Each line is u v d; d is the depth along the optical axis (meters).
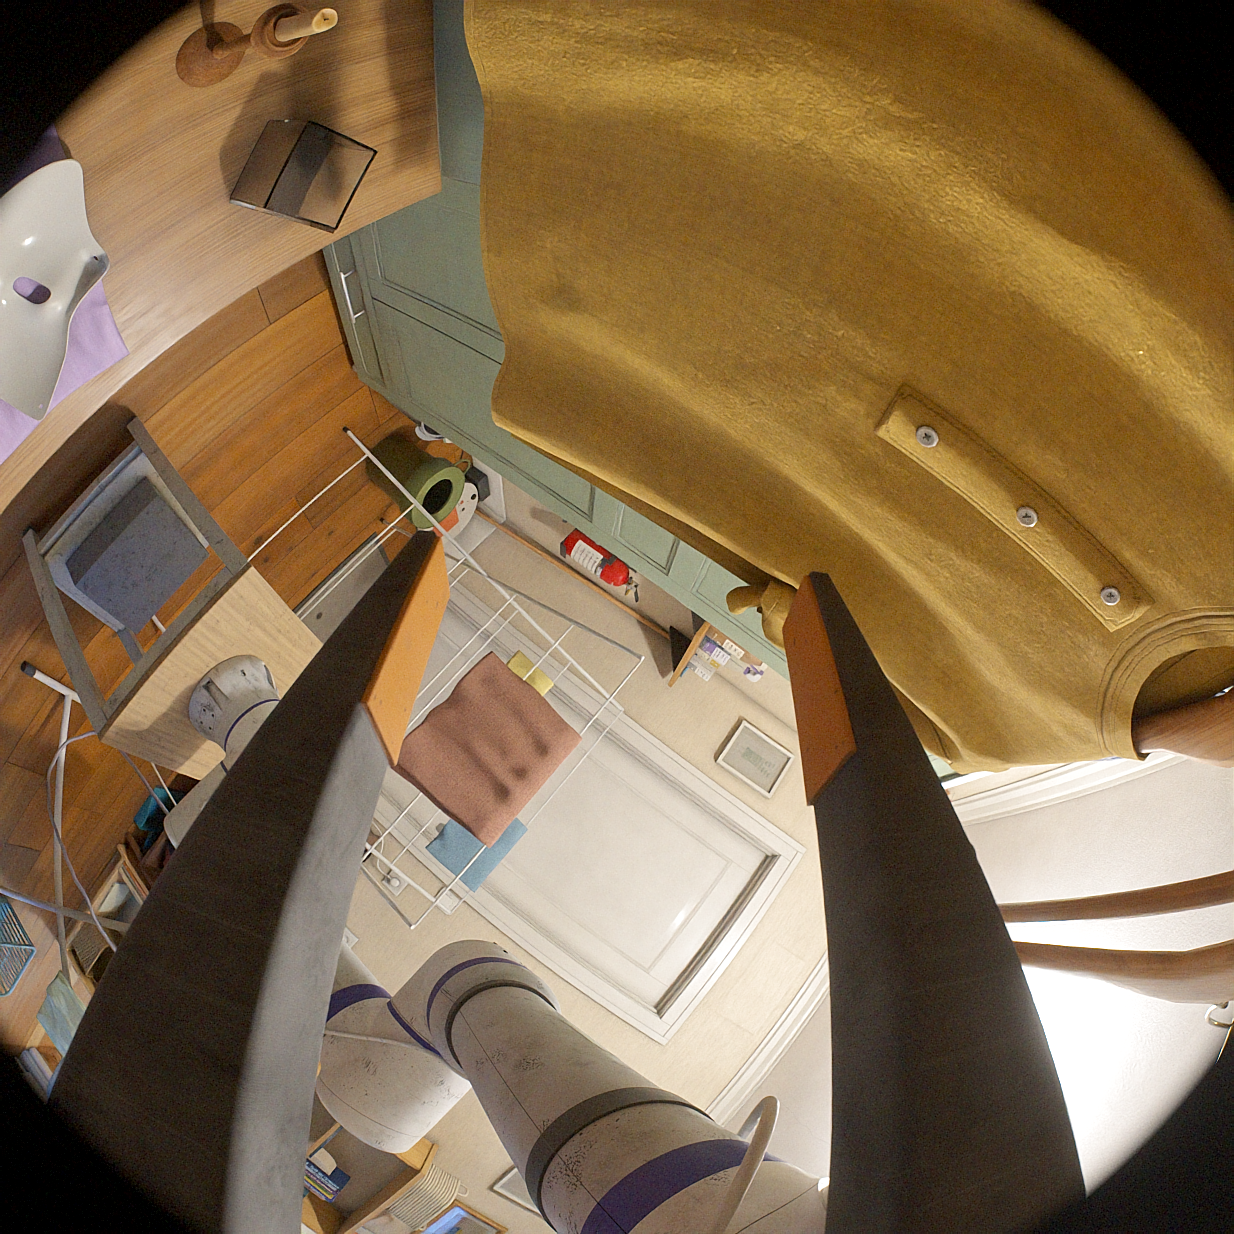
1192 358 0.096
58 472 0.844
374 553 2.256
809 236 0.175
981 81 0.086
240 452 1.363
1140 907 0.111
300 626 1.044
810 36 0.104
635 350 0.278
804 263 0.184
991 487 0.196
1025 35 0.064
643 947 2.035
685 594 1.251
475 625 2.528
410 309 1.083
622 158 0.193
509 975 0.446
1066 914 0.145
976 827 1.763
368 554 2.037
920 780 0.067
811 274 0.186
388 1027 0.447
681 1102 0.203
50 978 1.305
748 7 0.104
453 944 0.539
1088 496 0.163
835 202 0.158
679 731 2.364
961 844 0.059
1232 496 0.111
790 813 2.245
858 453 0.234
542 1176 0.165
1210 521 0.124
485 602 2.536
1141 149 0.068
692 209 0.195
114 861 1.588
